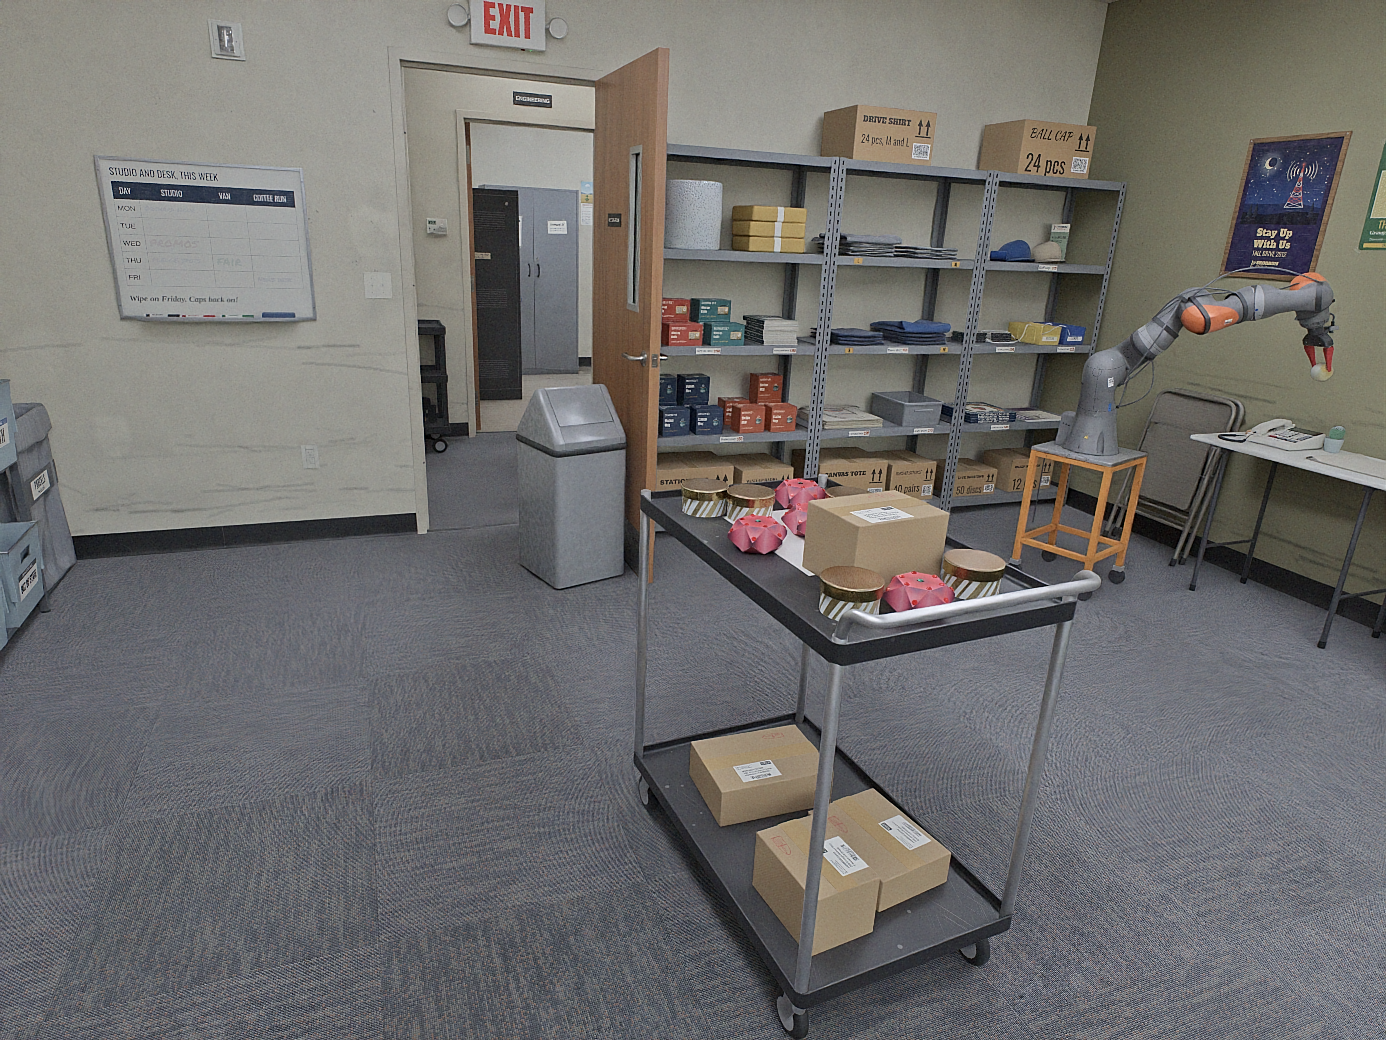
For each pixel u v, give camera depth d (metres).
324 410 3.965
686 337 4.074
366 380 3.990
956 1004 1.785
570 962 1.842
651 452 3.615
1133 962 1.912
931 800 2.433
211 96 3.444
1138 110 4.627
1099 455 3.784
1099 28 4.786
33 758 2.428
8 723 2.584
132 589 3.521
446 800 2.336
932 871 1.870
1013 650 3.360
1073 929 1.997
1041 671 3.204
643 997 1.766
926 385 5.123
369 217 3.782
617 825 2.270
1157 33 4.486
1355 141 3.649
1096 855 2.244
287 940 1.863
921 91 4.525
